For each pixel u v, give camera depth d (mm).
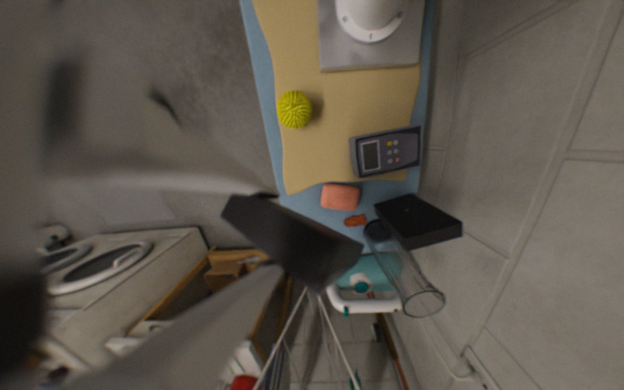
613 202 154
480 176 306
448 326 430
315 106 303
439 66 372
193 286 1294
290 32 261
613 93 146
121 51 970
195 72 1009
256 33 263
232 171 72
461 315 381
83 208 1444
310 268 73
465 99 317
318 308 1326
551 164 202
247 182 83
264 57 276
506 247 268
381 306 334
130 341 708
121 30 928
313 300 1405
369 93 292
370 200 372
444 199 413
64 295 764
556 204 199
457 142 351
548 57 189
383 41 248
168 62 990
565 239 193
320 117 310
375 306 336
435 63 383
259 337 1153
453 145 364
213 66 995
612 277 157
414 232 241
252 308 59
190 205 1385
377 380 857
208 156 58
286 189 366
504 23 230
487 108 276
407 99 292
